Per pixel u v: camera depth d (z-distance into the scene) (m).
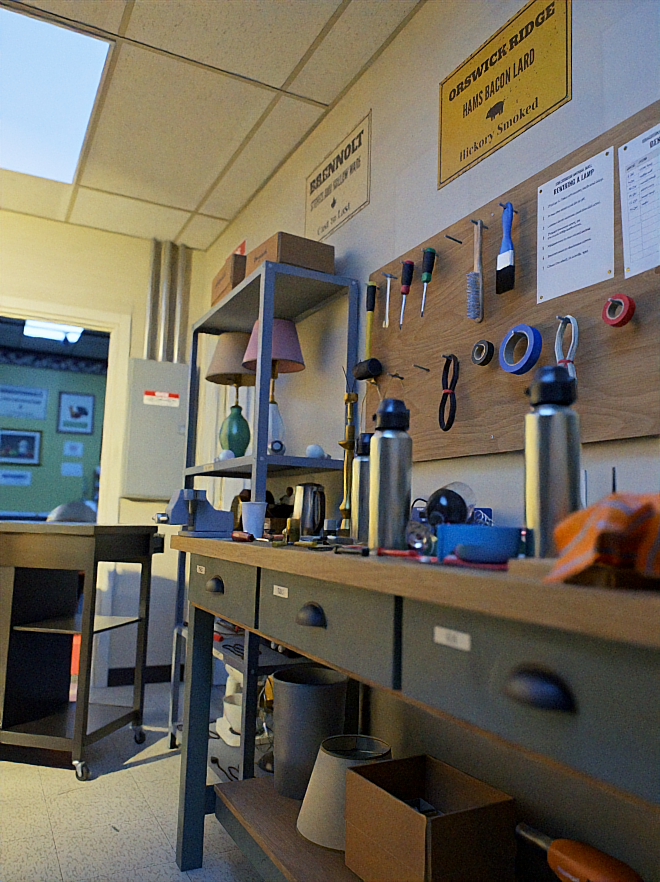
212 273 4.127
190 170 3.285
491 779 1.616
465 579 0.775
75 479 8.690
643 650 0.604
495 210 1.727
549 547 0.870
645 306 1.302
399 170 2.231
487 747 1.637
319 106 2.734
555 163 1.549
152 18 2.283
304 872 1.435
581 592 0.625
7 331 7.741
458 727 1.739
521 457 1.614
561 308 1.497
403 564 0.907
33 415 8.530
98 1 2.214
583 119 1.524
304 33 2.333
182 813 1.868
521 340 1.603
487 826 1.313
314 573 1.122
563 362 1.418
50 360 8.681
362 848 1.422
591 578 0.649
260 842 1.578
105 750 2.770
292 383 2.886
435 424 1.885
